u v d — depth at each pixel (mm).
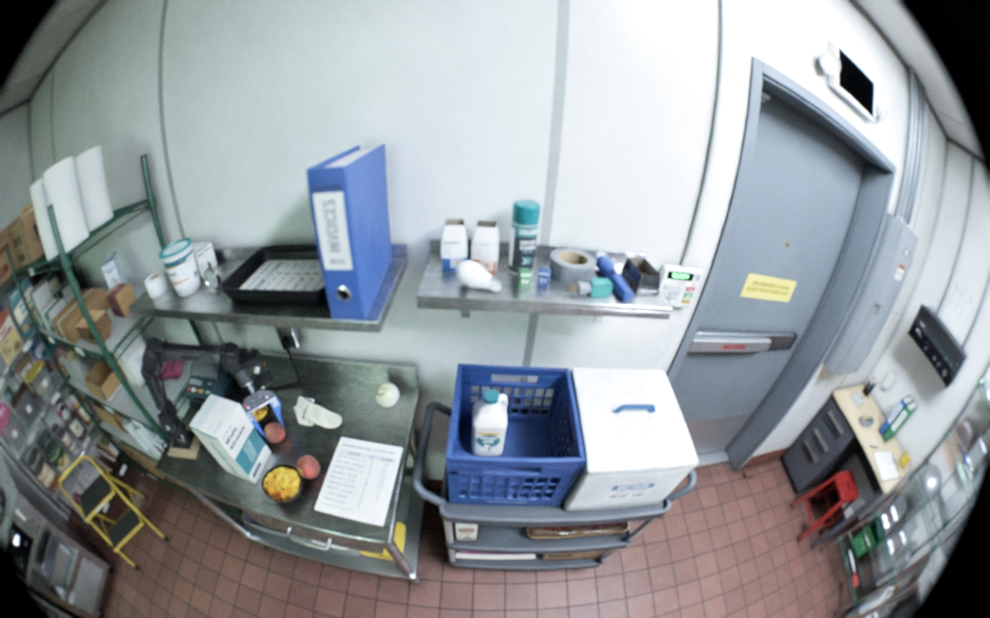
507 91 683
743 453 1680
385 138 755
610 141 738
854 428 1047
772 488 1555
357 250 622
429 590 1275
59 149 523
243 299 725
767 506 1455
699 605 1054
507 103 701
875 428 976
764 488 1574
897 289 737
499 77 663
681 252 901
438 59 638
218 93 627
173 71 541
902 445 761
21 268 442
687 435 813
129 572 777
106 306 819
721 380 1465
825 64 401
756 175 876
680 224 850
